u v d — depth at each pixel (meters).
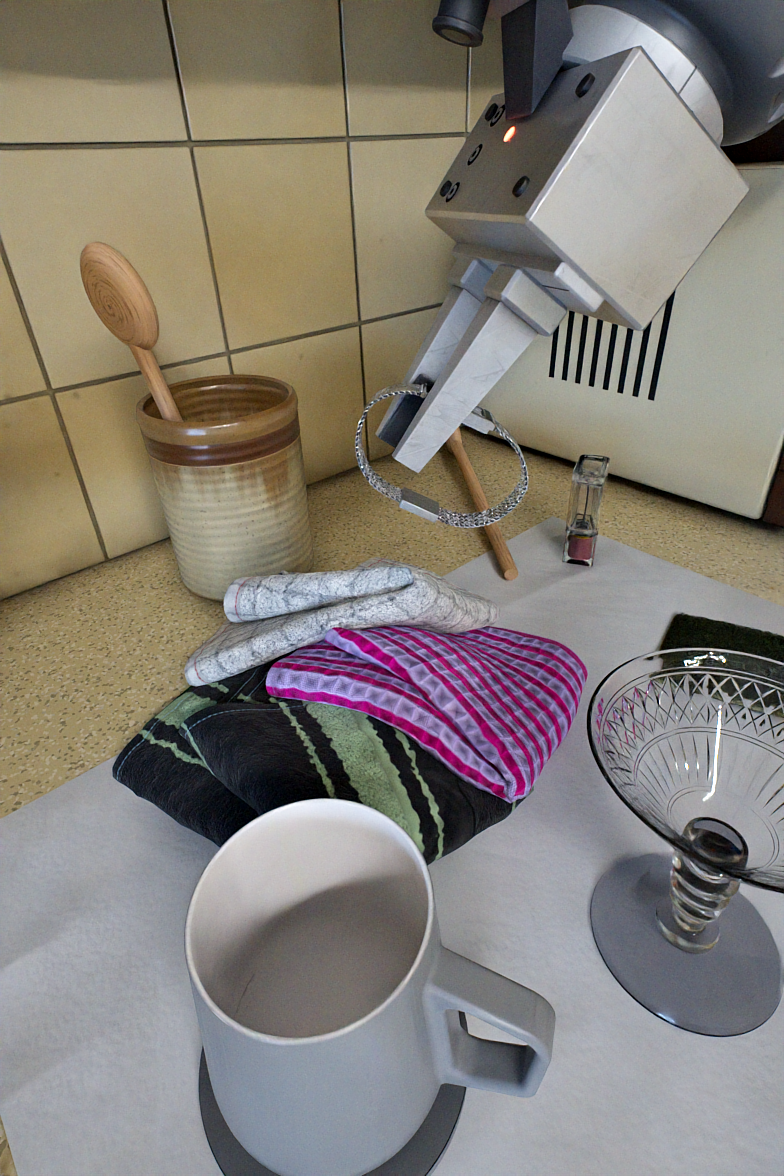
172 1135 0.244
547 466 0.726
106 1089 0.256
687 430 0.593
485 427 0.266
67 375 0.505
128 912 0.313
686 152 0.199
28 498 0.521
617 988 0.278
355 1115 0.197
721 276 0.525
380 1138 0.209
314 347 0.641
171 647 0.481
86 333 0.502
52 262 0.471
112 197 0.480
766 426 0.542
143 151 0.482
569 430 0.688
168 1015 0.276
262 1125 0.201
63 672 0.463
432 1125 0.235
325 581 0.390
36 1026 0.275
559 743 0.376
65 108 0.443
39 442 0.510
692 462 0.601
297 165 0.561
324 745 0.328
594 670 0.442
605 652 0.457
